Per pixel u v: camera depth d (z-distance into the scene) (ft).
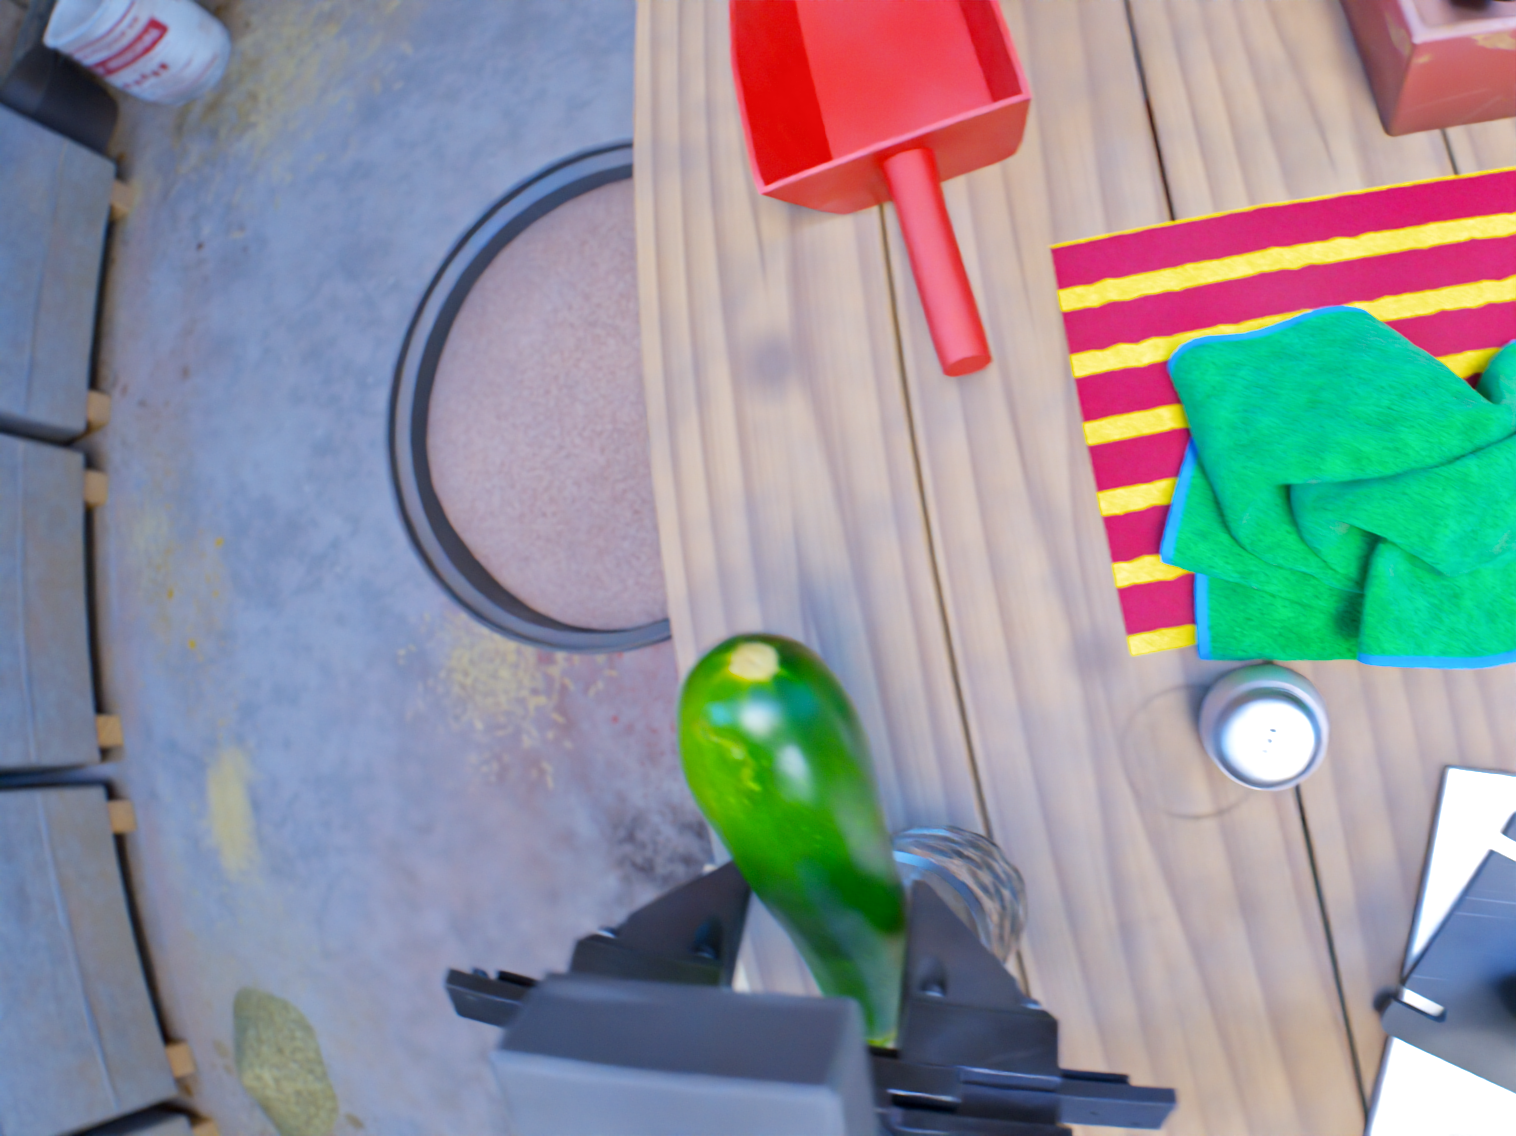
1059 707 1.705
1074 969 1.649
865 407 1.770
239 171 4.932
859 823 0.946
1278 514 1.591
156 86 4.710
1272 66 1.843
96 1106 3.296
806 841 0.903
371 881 4.383
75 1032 3.373
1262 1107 1.615
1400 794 1.681
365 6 5.058
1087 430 1.746
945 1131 0.819
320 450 4.680
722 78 1.859
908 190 1.587
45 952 3.373
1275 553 1.582
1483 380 1.660
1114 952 1.653
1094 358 1.762
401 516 3.342
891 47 1.849
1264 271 1.775
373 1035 4.269
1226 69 1.843
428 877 4.389
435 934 4.350
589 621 3.501
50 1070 3.084
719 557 1.740
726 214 1.820
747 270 1.805
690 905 0.952
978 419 1.766
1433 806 1.677
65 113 4.488
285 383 4.735
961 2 1.826
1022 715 1.703
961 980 0.975
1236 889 1.665
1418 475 1.457
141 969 4.051
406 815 4.430
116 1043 3.640
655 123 1.849
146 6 4.166
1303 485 1.535
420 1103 4.222
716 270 1.806
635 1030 0.565
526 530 3.602
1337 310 1.710
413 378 3.488
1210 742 1.425
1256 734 1.340
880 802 0.999
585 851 4.412
